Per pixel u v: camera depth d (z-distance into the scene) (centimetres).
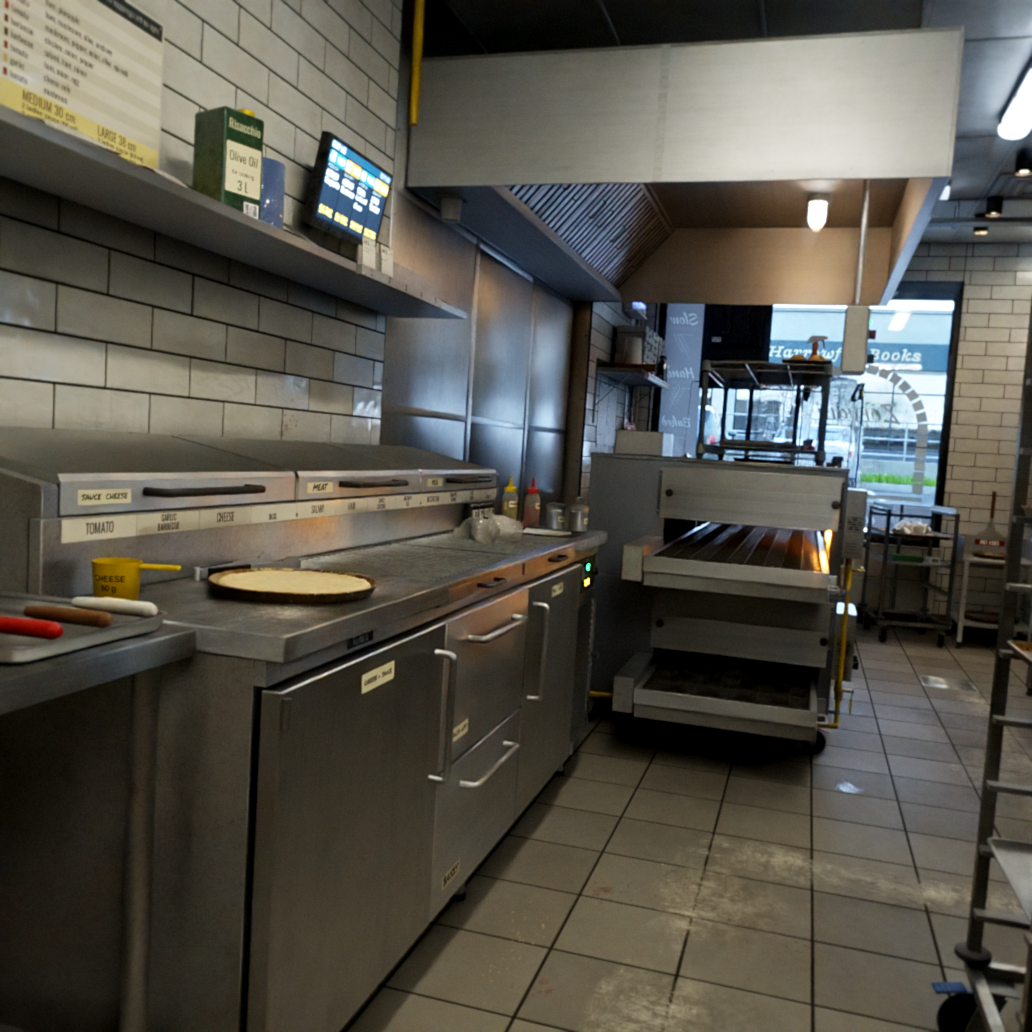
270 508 207.8
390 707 174.0
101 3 202.1
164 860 142.7
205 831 140.4
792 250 563.9
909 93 305.3
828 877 278.8
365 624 159.2
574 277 522.2
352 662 157.9
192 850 141.2
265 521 206.3
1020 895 172.7
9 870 151.2
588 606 341.0
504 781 249.3
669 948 232.8
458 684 208.6
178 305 236.9
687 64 324.5
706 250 578.0
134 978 135.5
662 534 404.4
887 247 548.9
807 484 385.5
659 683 404.7
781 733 346.9
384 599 170.8
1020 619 714.3
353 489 245.4
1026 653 188.7
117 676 121.1
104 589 150.0
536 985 213.0
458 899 249.8
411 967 217.2
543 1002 206.6
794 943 239.0
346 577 184.0
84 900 147.3
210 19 239.6
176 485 176.5
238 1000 140.3
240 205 221.8
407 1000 204.2
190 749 140.4
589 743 392.7
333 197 285.6
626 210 491.1
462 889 250.6
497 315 469.9
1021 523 191.5
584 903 253.1
